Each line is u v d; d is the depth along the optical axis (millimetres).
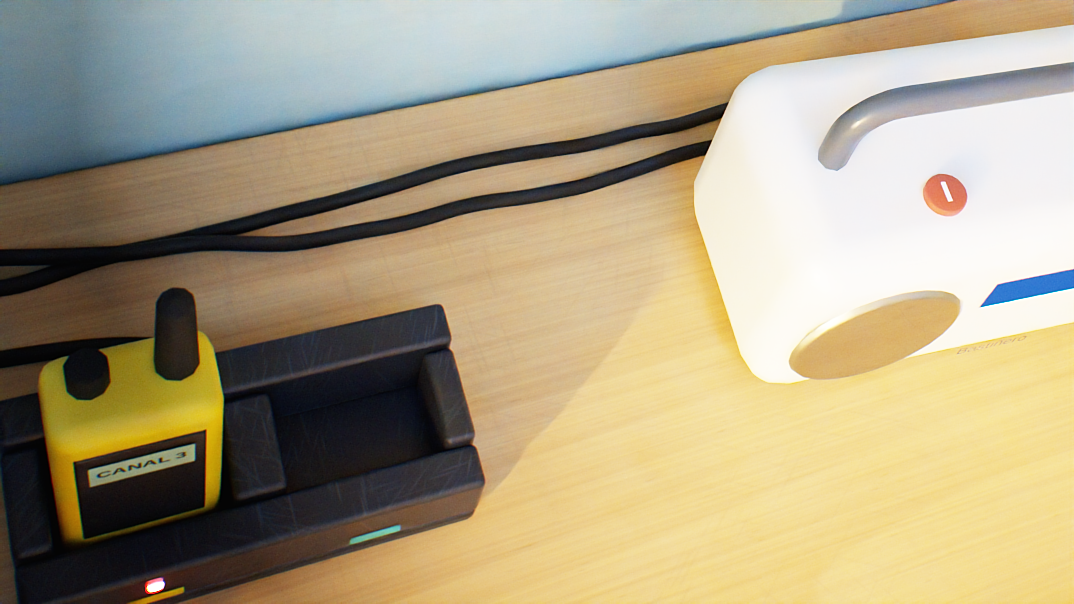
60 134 771
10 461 664
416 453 743
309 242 789
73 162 792
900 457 821
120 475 623
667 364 813
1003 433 843
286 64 791
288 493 690
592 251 835
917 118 776
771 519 786
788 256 737
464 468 713
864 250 732
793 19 945
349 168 824
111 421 600
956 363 857
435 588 729
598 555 755
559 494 765
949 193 753
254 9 748
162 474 637
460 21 817
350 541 708
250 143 817
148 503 654
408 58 827
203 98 789
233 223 785
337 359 713
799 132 755
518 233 829
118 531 669
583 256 832
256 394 702
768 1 917
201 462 641
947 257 747
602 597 745
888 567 789
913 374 847
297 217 798
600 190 855
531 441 774
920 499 812
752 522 782
